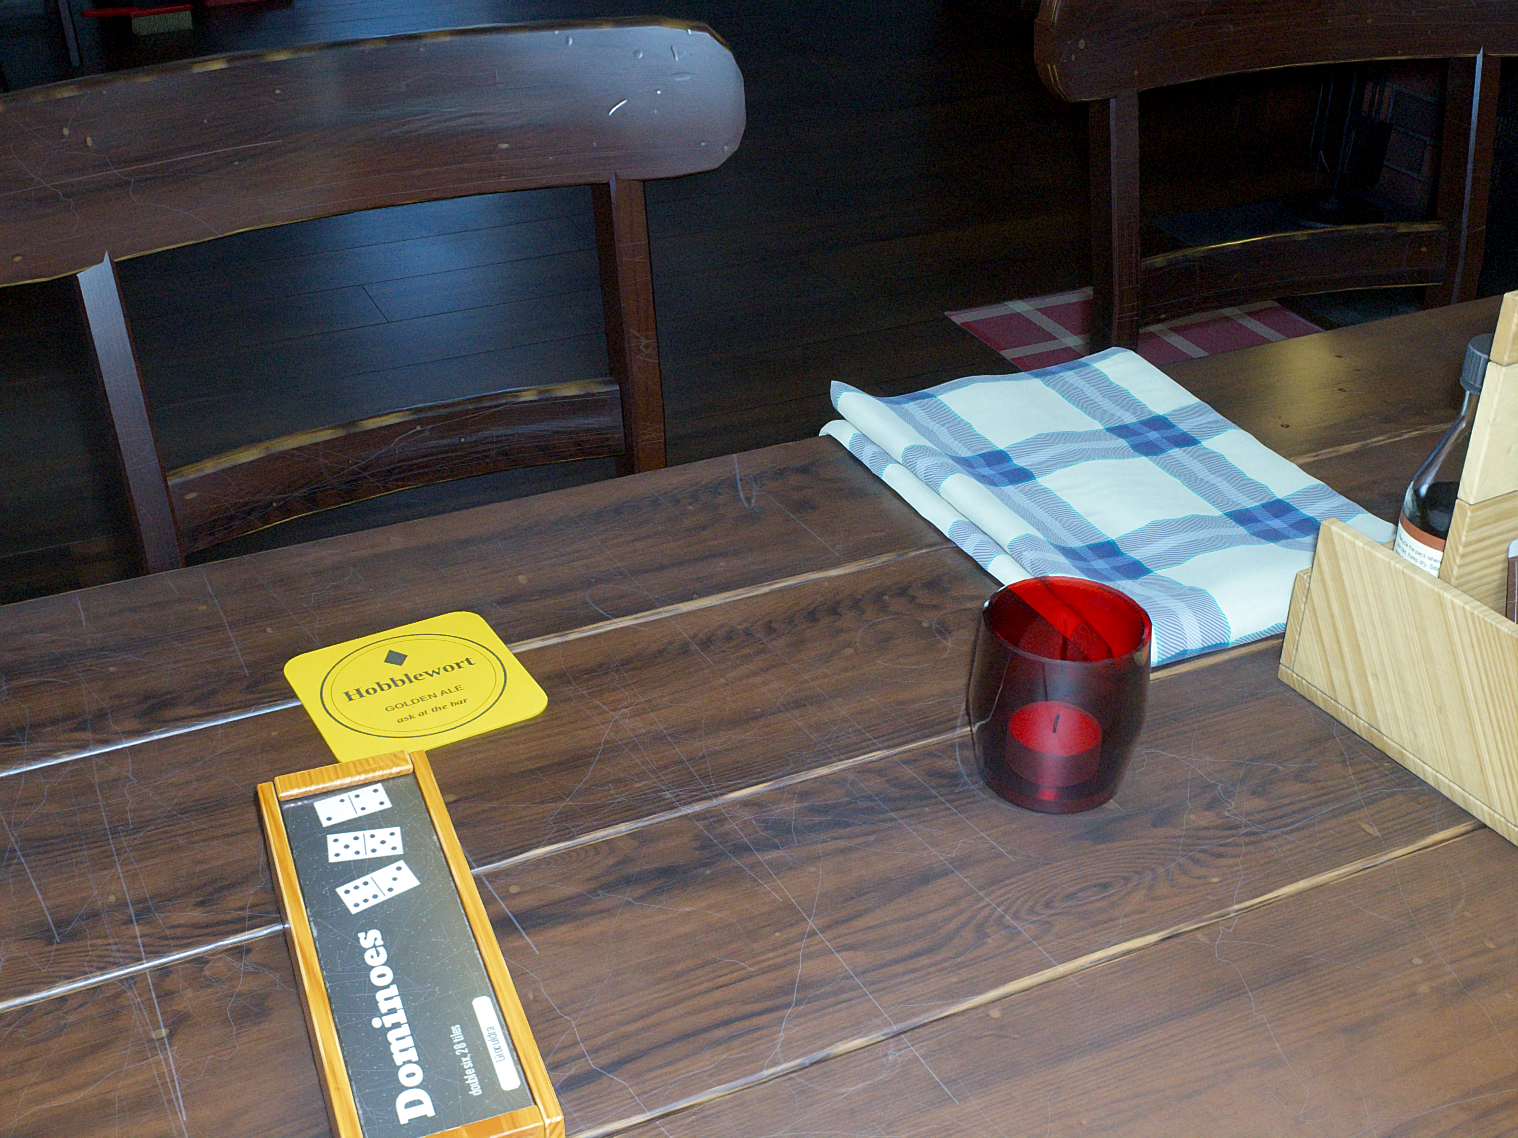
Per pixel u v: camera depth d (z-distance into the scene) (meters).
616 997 0.627
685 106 1.216
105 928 0.655
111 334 1.098
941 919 0.663
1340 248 1.573
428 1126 0.522
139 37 4.617
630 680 0.796
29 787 0.727
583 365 2.891
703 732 0.762
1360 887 0.680
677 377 2.854
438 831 0.635
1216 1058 0.605
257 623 0.834
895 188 3.647
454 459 1.265
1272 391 1.060
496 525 0.915
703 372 2.871
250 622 0.834
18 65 4.382
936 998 0.628
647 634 0.828
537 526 0.914
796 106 4.136
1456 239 1.580
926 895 0.674
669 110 1.216
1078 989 0.632
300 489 1.216
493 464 1.278
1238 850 0.698
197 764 0.741
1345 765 0.746
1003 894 0.675
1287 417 1.030
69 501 2.487
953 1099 0.588
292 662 0.803
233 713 0.773
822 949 0.649
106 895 0.671
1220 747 0.756
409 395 2.789
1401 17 1.502
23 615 0.838
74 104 1.051
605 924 0.659
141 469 1.128
